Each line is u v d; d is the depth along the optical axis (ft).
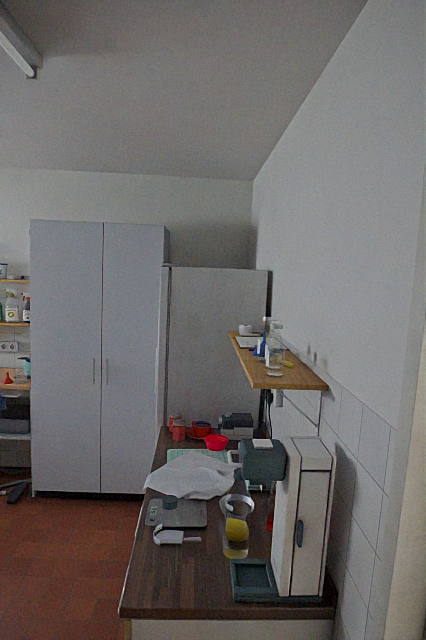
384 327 3.008
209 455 6.602
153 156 9.035
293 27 3.974
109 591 7.386
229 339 7.669
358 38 3.711
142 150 8.597
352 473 3.474
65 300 9.430
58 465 9.932
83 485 10.026
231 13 3.801
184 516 4.843
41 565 7.928
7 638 6.280
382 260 3.085
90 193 10.871
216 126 6.936
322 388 4.184
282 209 6.957
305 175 5.493
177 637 3.605
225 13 3.806
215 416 7.850
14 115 6.771
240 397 7.823
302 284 5.431
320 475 3.518
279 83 5.212
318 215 4.817
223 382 7.770
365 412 3.274
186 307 7.557
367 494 3.158
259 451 3.566
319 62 4.624
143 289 9.478
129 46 4.475
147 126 7.091
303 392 5.154
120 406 9.810
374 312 3.190
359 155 3.613
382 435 2.960
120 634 6.500
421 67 2.595
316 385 4.177
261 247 9.129
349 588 3.397
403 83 2.834
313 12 3.717
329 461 3.501
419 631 2.731
